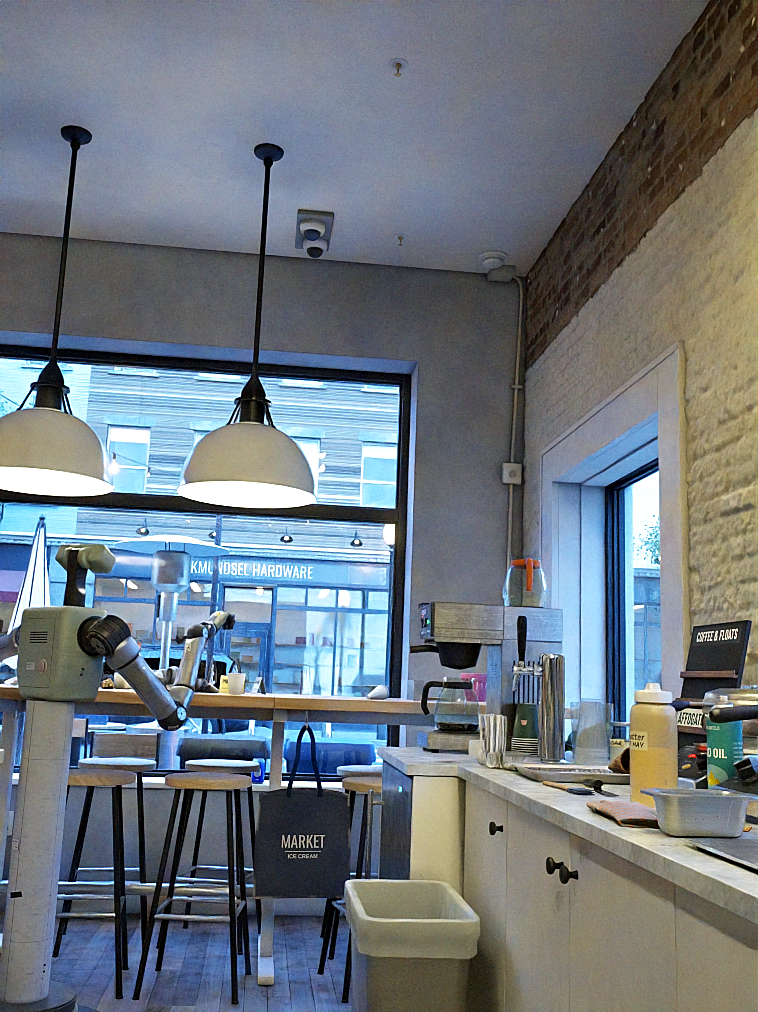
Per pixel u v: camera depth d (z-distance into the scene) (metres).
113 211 4.938
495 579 5.201
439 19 3.420
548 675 2.918
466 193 4.620
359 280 5.408
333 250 5.287
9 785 3.929
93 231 5.171
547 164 4.337
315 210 4.845
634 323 3.789
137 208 4.896
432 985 2.140
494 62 3.643
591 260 4.366
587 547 4.664
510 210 4.768
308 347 5.306
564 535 4.673
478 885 2.431
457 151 4.260
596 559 4.658
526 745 3.048
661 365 3.449
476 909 2.437
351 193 4.662
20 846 3.036
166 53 3.666
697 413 3.172
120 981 3.473
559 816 1.765
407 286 5.435
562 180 4.468
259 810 3.693
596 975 1.584
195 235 5.171
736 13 3.062
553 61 3.624
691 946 1.254
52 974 3.710
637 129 3.877
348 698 3.992
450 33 3.491
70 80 3.857
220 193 4.712
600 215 4.270
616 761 2.373
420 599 5.135
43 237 5.240
